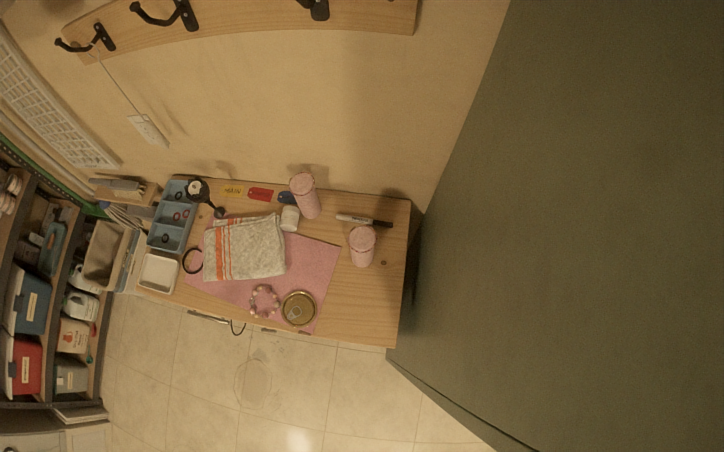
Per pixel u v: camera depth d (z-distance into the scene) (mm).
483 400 228
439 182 621
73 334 1183
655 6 61
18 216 752
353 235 567
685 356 55
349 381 1386
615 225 112
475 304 306
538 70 197
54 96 428
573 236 149
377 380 1386
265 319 638
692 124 60
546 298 169
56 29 259
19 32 219
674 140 71
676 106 67
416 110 456
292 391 1364
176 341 1440
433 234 621
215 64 397
